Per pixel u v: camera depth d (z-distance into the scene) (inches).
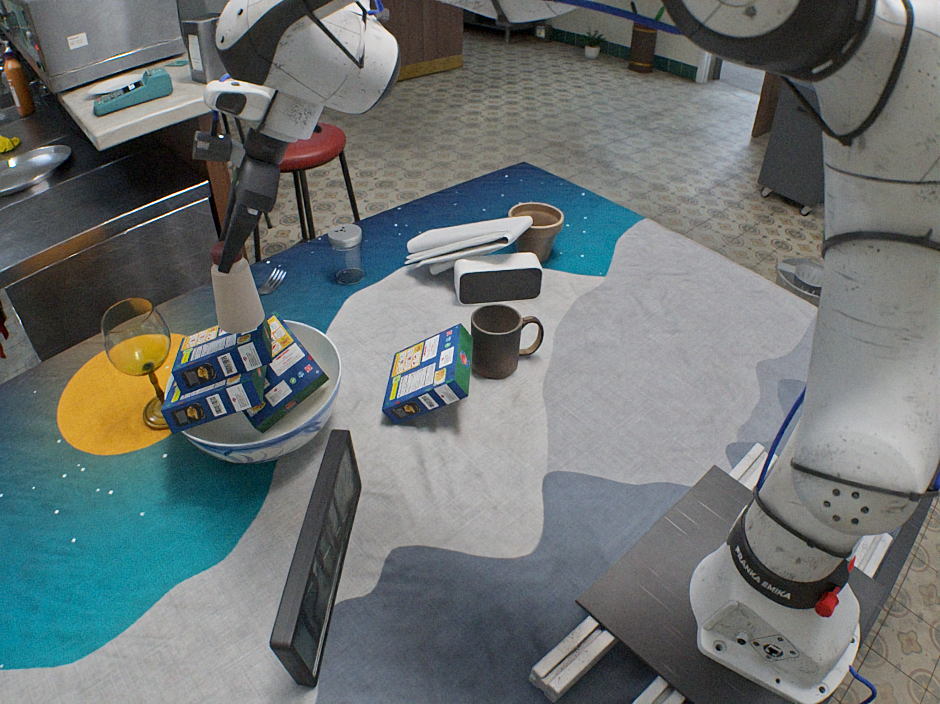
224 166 49.87
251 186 23.25
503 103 172.17
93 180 51.35
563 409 36.79
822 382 14.77
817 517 14.85
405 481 32.51
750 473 31.44
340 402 36.85
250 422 32.67
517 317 37.75
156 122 42.54
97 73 51.62
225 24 17.49
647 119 166.93
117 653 23.86
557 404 37.10
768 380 39.05
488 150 143.34
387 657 25.07
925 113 10.46
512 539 29.91
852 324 13.87
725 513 28.90
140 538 28.81
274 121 23.07
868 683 21.15
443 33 188.60
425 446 34.40
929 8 9.76
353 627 26.08
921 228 11.71
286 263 48.57
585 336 42.10
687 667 22.94
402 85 185.90
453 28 190.06
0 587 25.44
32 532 28.25
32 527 28.50
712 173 139.05
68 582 26.30
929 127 10.55
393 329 42.26
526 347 41.08
